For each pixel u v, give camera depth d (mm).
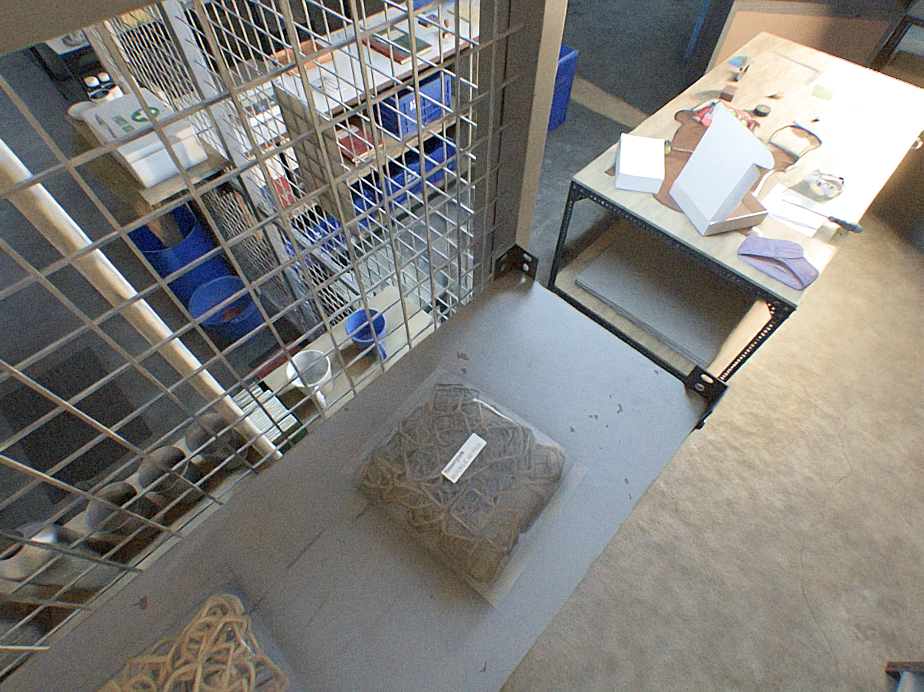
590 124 3639
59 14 212
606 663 1759
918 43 3908
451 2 2691
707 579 1919
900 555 1975
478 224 724
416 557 447
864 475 2161
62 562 621
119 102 1435
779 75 2432
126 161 1310
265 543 452
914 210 3156
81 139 2011
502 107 550
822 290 2762
